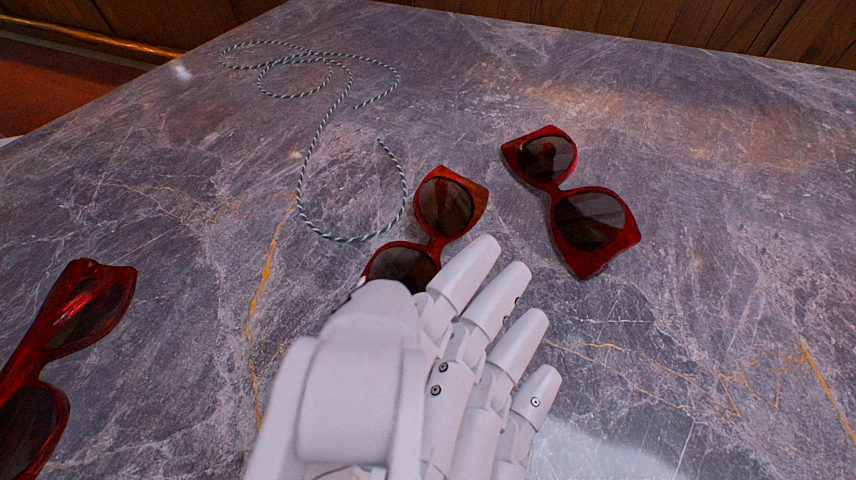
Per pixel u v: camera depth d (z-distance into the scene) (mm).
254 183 290
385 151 317
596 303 218
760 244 247
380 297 51
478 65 423
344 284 227
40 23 1822
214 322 211
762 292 222
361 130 338
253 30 495
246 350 200
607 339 203
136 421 177
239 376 191
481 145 322
